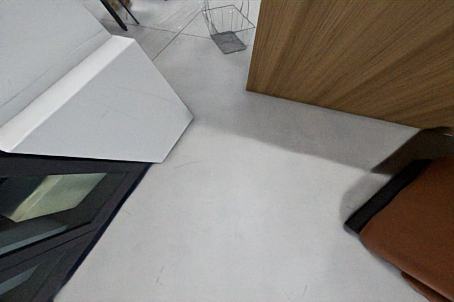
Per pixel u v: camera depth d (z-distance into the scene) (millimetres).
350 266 429
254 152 570
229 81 711
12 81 173
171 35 854
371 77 425
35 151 192
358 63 394
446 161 433
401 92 447
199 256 446
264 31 382
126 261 444
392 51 341
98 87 225
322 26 332
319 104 628
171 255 448
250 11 931
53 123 195
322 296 405
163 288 418
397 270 424
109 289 420
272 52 438
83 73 213
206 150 577
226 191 516
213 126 617
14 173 197
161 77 338
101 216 398
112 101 256
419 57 337
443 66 341
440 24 273
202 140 593
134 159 385
